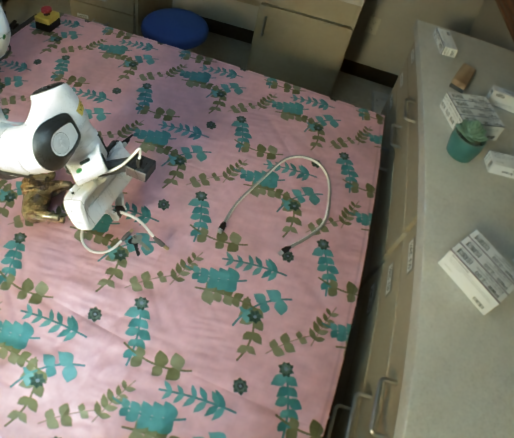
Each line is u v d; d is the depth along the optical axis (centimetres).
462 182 85.9
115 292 85.5
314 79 220.0
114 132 120.9
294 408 67.4
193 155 115.0
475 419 49.5
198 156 114.8
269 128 123.3
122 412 67.4
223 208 102.1
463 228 76.6
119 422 66.1
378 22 237.5
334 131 122.7
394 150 128.2
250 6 273.0
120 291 85.7
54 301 83.4
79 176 78.6
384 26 237.5
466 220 78.1
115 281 87.4
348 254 91.9
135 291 85.8
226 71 143.6
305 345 76.5
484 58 125.3
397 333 72.4
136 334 78.7
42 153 71.9
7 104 128.7
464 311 63.3
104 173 82.3
